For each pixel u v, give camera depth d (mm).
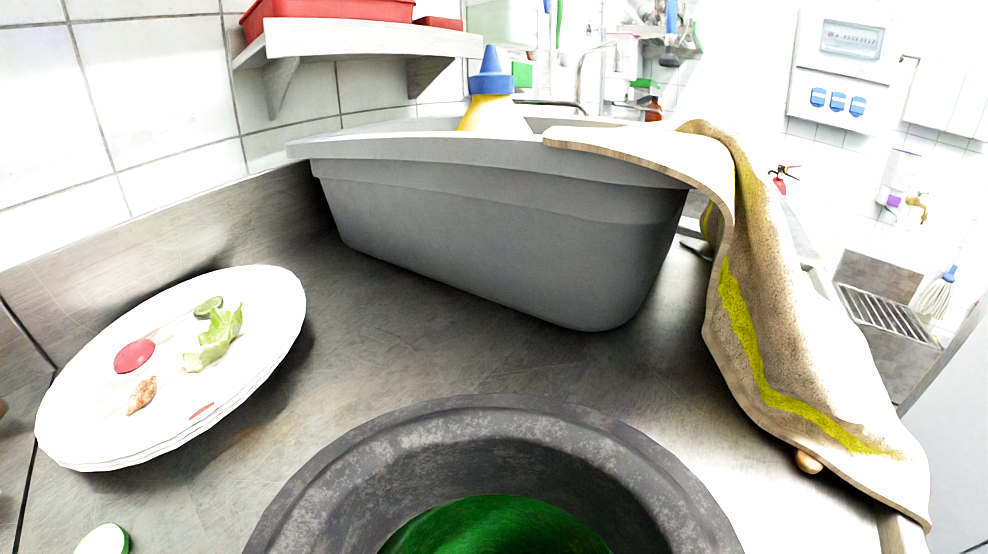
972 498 402
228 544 107
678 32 994
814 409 142
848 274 1295
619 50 597
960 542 408
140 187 237
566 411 182
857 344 195
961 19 562
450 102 586
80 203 190
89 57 157
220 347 194
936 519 475
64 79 147
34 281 161
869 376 165
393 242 314
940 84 682
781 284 134
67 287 187
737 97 1320
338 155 248
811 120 1095
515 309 271
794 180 1322
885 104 853
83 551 79
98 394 160
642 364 220
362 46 291
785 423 150
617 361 224
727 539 109
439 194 244
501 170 199
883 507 99
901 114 845
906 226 1024
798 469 135
